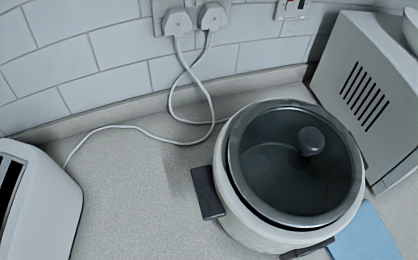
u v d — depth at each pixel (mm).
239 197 369
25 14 305
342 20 479
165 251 453
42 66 403
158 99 589
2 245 252
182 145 582
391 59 391
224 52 552
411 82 362
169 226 481
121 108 569
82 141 562
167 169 548
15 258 257
